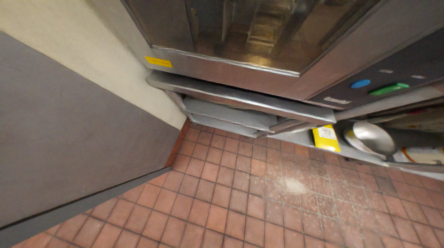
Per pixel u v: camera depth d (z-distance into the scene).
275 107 0.291
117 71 0.264
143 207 0.679
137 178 0.439
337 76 0.179
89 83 0.217
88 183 0.265
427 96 0.187
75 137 0.218
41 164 0.183
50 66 0.166
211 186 0.749
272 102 0.299
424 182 0.816
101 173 0.290
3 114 0.141
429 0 0.092
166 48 0.222
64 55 0.178
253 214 0.683
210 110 0.593
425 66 0.134
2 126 0.142
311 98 0.244
